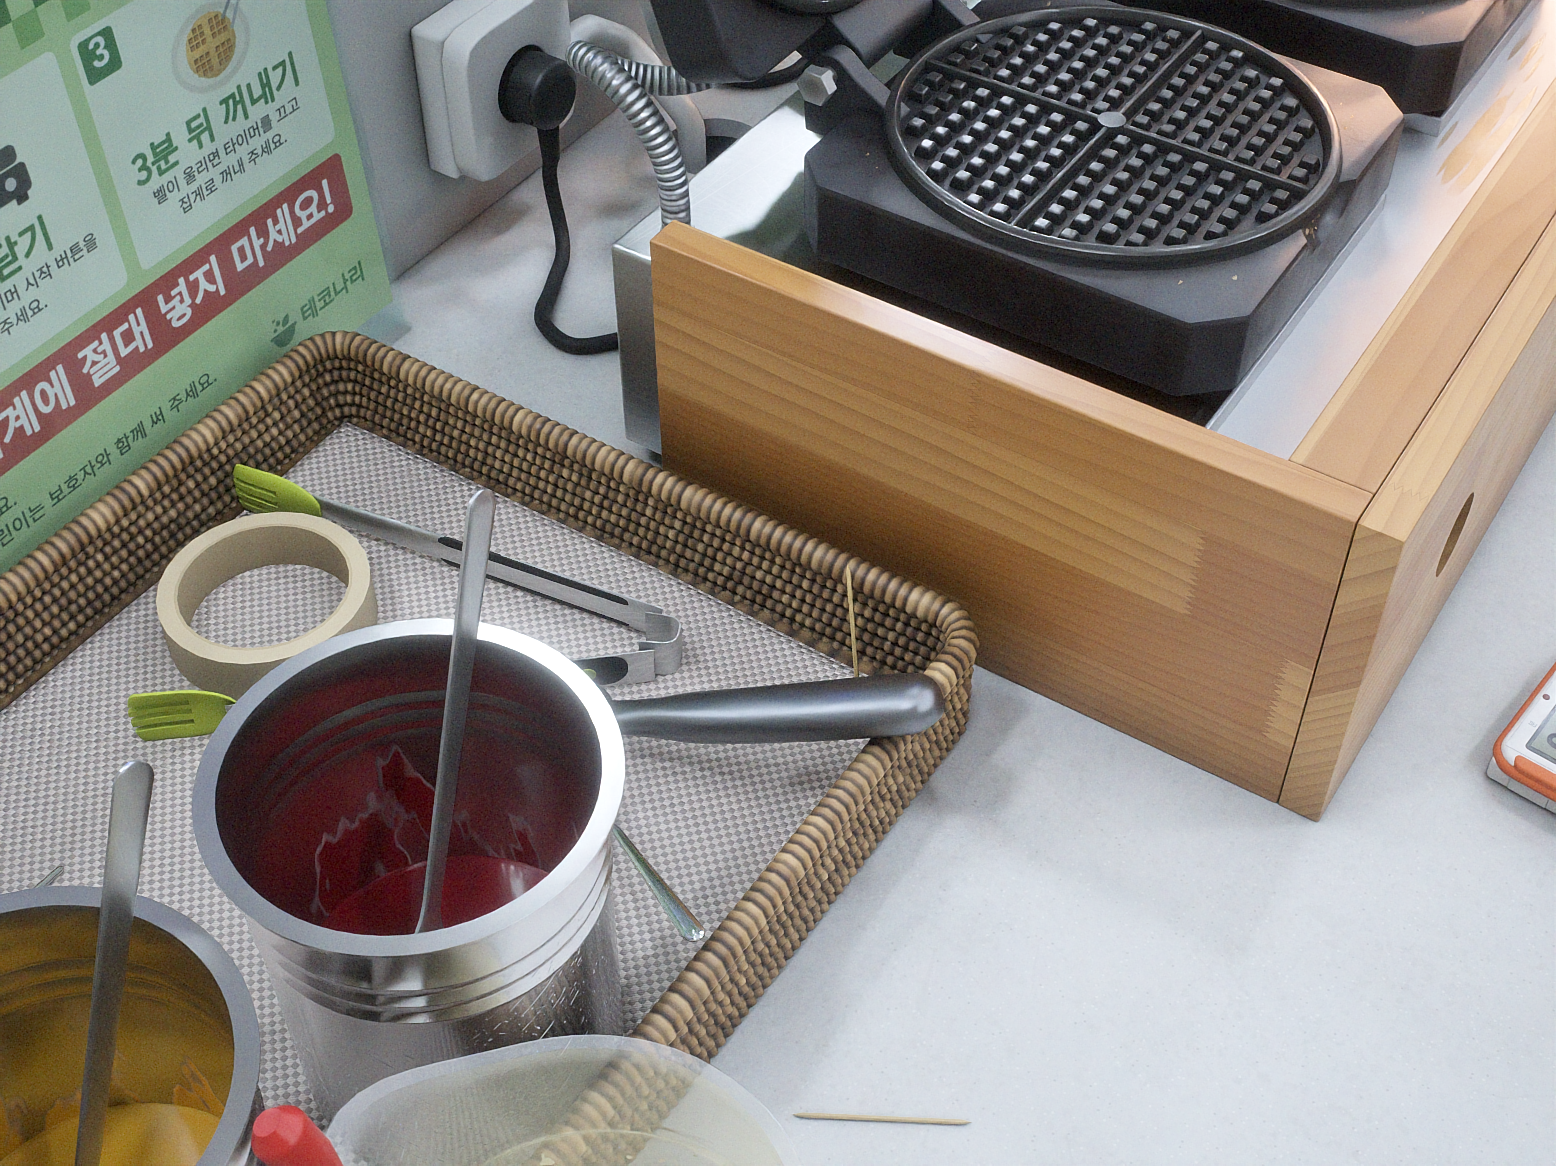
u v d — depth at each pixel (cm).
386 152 101.8
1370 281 85.3
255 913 58.8
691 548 89.0
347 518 91.0
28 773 82.4
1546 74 96.9
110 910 57.4
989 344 77.5
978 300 80.5
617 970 69.8
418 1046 62.7
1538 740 82.0
